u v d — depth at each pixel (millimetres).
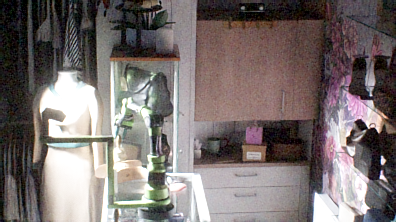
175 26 4887
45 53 4765
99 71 4914
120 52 4597
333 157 4885
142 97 4635
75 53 4764
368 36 4239
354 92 3514
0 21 4683
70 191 4675
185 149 5130
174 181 4491
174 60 4469
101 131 4662
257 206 5457
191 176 4616
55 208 4729
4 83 4843
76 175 4656
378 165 3409
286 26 4976
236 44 4972
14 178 5015
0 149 4984
